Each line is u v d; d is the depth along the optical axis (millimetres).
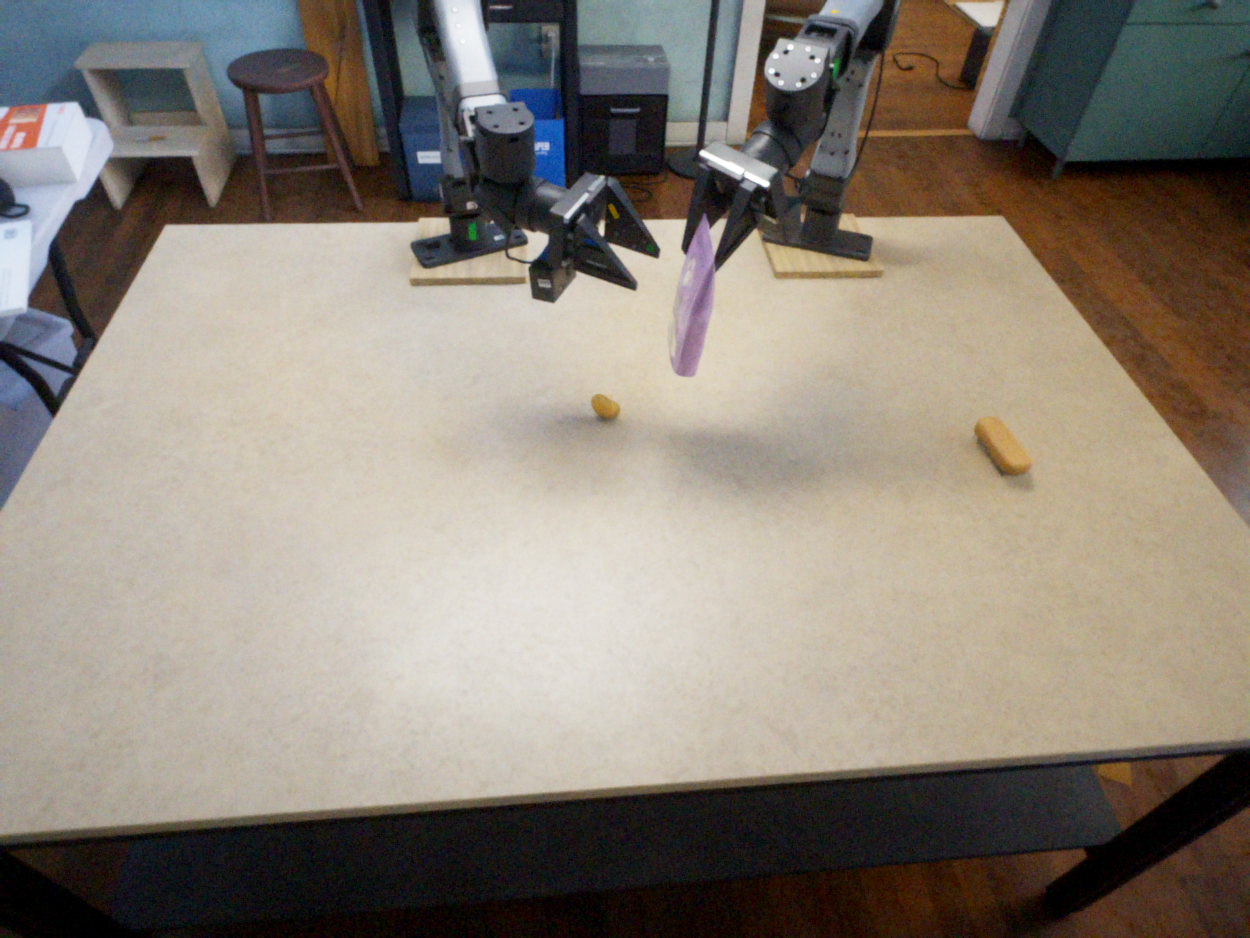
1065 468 1073
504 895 1154
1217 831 1490
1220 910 1397
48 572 895
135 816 721
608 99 2908
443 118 1153
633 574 926
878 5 1020
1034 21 3147
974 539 982
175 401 1091
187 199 2881
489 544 947
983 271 1397
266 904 1134
